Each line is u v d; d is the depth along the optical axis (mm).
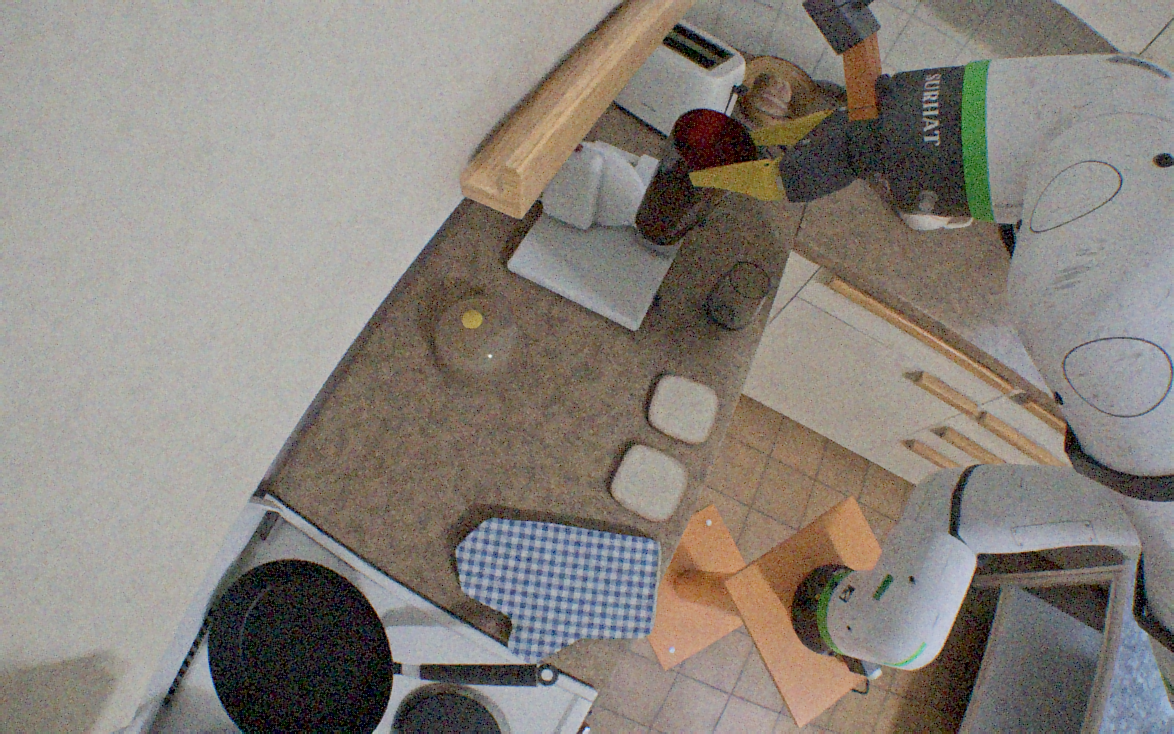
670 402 765
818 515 1586
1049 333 135
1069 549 1300
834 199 979
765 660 678
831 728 1304
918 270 927
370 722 533
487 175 185
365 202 139
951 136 219
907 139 241
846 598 593
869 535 761
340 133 114
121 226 69
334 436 719
